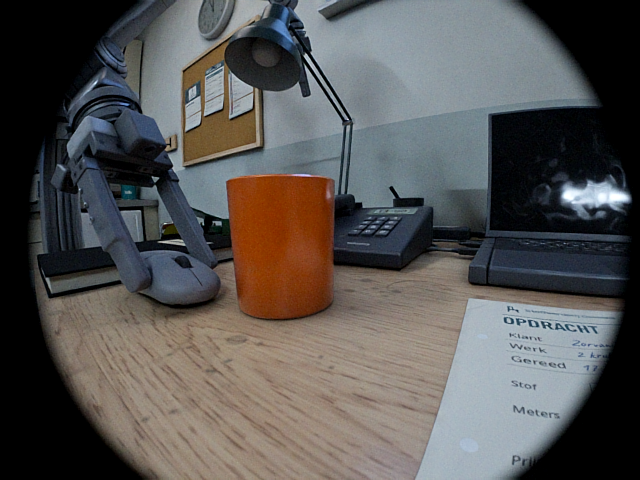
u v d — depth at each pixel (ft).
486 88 1.960
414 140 2.348
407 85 2.320
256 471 0.219
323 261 0.590
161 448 0.234
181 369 0.381
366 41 2.484
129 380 0.343
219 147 3.951
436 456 0.227
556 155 1.233
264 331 0.514
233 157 3.843
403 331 0.500
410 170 2.401
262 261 0.542
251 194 0.526
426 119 2.265
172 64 4.734
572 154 1.188
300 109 3.044
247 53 1.591
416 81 2.269
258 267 0.546
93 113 0.635
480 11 1.874
